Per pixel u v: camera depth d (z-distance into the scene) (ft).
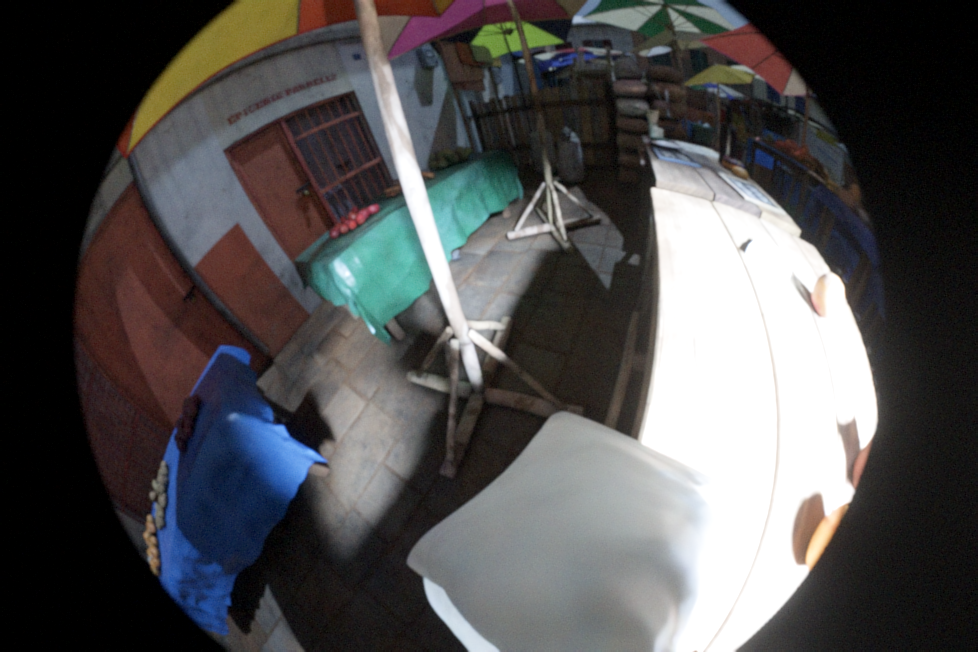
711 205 1.059
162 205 1.529
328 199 6.268
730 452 0.346
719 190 1.128
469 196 4.643
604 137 7.604
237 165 3.123
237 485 1.500
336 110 4.974
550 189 4.895
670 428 0.466
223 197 3.130
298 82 3.127
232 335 4.453
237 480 1.525
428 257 1.875
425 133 7.916
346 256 2.980
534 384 2.570
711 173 1.396
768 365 0.409
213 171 2.544
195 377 3.418
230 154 2.780
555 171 8.923
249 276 4.499
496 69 9.072
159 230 1.634
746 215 0.904
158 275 2.036
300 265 3.781
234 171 3.105
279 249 5.110
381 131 6.362
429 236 1.734
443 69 7.252
